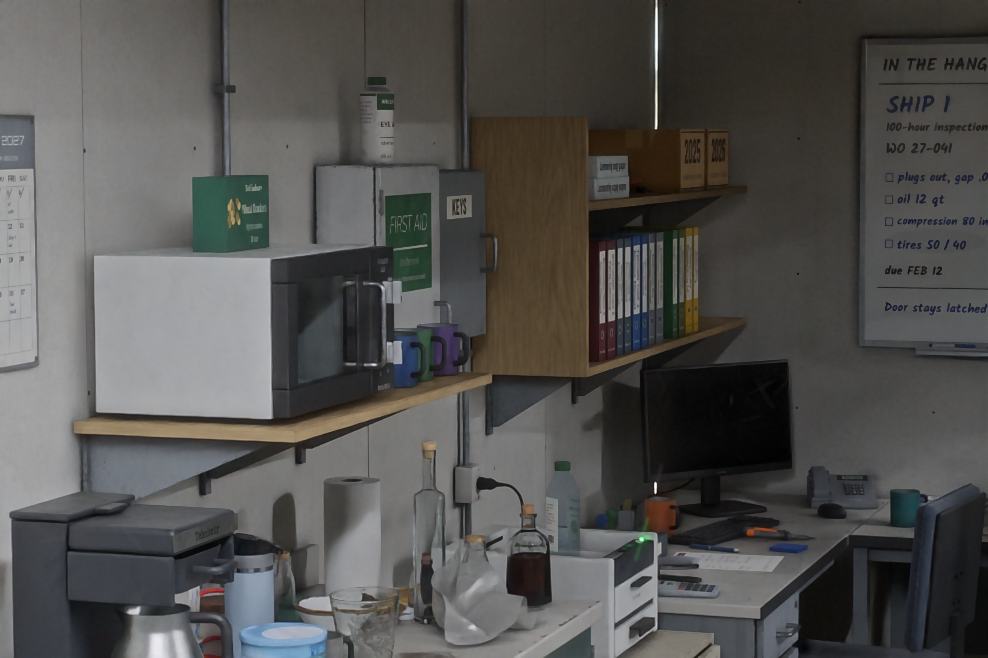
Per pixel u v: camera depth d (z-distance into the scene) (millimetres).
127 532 3473
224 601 4182
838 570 7204
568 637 4475
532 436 6225
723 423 6905
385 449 5262
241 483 4574
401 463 5354
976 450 7042
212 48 4412
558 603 4663
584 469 6667
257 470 4641
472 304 5476
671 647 5384
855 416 7150
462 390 4544
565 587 5192
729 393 6917
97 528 3489
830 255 7136
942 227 7004
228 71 4416
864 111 7047
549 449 6365
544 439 6321
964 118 6958
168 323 3909
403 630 4418
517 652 4228
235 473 4548
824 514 6791
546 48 6260
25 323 3791
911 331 7057
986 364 7012
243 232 4081
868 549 6529
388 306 4244
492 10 5854
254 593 3901
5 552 3764
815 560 6123
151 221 4202
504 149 5693
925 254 7026
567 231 5659
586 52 6592
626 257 6029
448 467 5639
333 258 4007
